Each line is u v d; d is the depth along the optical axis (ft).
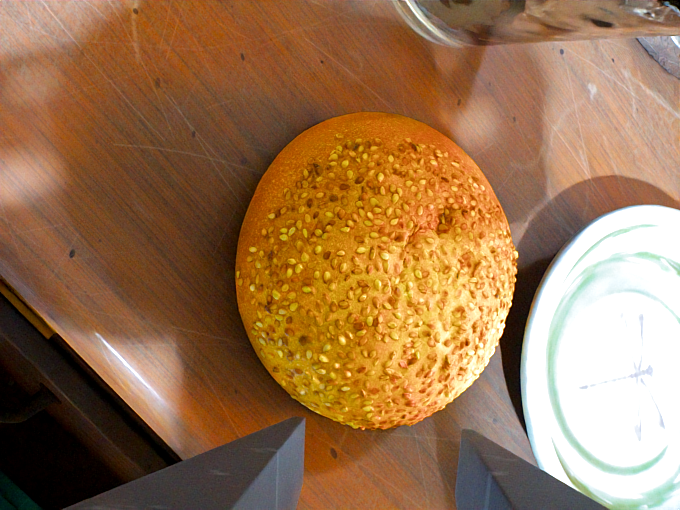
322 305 0.565
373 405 0.595
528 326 0.681
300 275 0.568
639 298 0.795
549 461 0.667
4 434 2.906
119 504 0.250
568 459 0.726
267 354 0.596
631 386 0.779
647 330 0.797
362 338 0.568
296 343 0.577
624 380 0.776
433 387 0.601
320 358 0.572
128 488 0.264
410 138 0.618
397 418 0.612
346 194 0.577
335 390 0.587
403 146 0.606
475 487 0.324
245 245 0.598
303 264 0.568
